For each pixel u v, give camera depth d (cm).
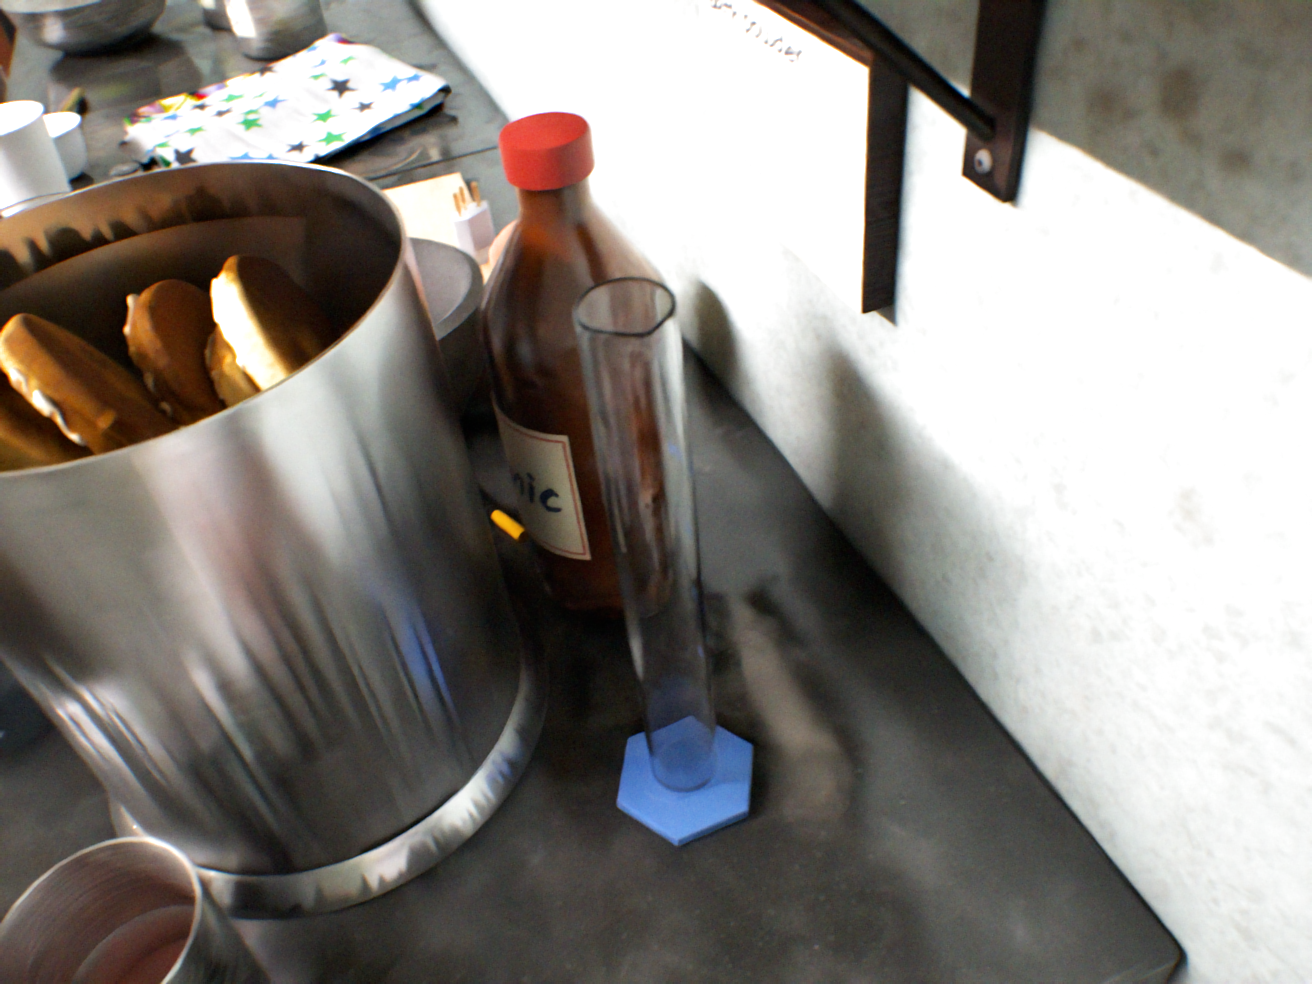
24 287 42.6
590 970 41.4
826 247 45.5
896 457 49.5
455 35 116.7
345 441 33.5
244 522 32.1
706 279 66.0
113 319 45.8
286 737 38.2
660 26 59.4
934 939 41.0
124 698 35.6
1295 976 34.5
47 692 36.9
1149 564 34.7
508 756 47.7
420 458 37.4
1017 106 32.6
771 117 46.3
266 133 102.6
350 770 40.7
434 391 38.3
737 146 50.8
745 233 57.7
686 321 72.6
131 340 40.9
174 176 43.2
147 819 42.6
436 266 68.2
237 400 41.3
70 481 29.1
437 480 38.8
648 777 46.3
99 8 125.2
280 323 41.7
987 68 33.3
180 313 42.8
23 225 41.6
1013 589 43.4
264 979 41.0
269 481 31.9
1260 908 35.1
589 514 49.1
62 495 29.4
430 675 41.3
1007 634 45.1
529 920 43.1
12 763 51.5
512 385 45.3
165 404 40.5
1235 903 36.3
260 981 40.4
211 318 45.2
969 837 44.0
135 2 127.9
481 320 45.4
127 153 105.3
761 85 46.1
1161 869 39.9
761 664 51.6
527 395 45.1
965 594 47.5
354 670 38.0
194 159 99.0
